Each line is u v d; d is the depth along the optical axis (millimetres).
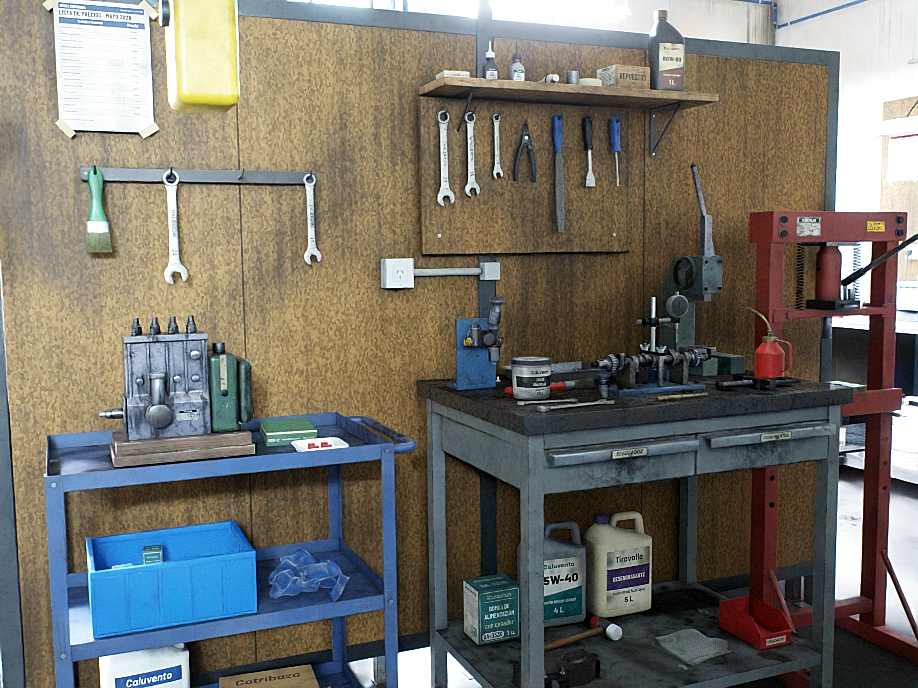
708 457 2223
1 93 2129
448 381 2560
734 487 3062
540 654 2085
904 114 5338
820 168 3086
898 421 4808
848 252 5812
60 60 2151
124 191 2250
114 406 2284
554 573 2599
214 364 2062
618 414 2087
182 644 2166
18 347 2189
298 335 2448
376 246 2510
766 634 2458
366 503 2564
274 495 2461
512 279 2678
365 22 2446
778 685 2676
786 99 3006
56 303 2213
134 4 2224
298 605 2093
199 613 2001
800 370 3129
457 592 2698
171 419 2010
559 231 2641
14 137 2147
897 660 2828
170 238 2232
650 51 2690
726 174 2939
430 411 2557
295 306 2438
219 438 2057
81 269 2228
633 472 2143
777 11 6269
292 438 2191
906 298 4279
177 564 1972
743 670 2333
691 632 2513
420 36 2506
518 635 2546
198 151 2309
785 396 2271
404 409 2583
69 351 2233
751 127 2961
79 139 2201
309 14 2388
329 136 2434
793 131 3028
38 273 2192
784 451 2314
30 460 2221
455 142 2532
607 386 2251
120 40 2197
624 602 2683
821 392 2315
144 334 2050
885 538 2935
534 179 2607
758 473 2749
